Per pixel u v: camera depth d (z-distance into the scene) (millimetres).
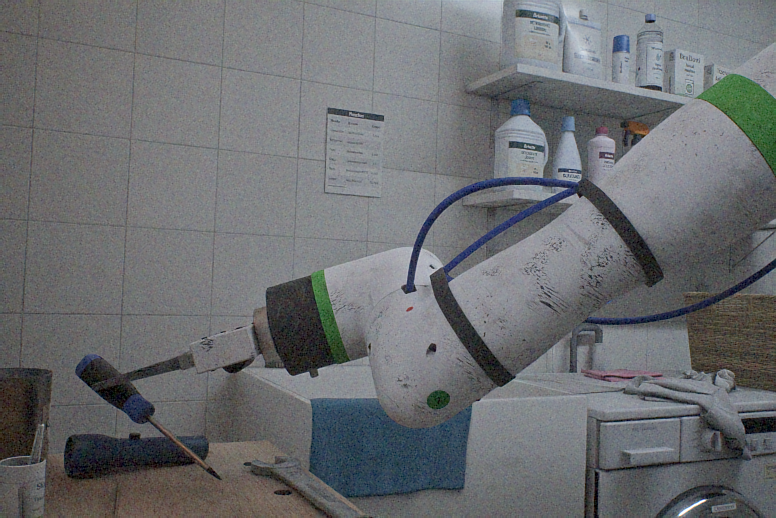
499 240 2041
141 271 1670
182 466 821
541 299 616
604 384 1900
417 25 1998
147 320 1673
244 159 1780
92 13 1634
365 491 1256
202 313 1728
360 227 1912
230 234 1761
